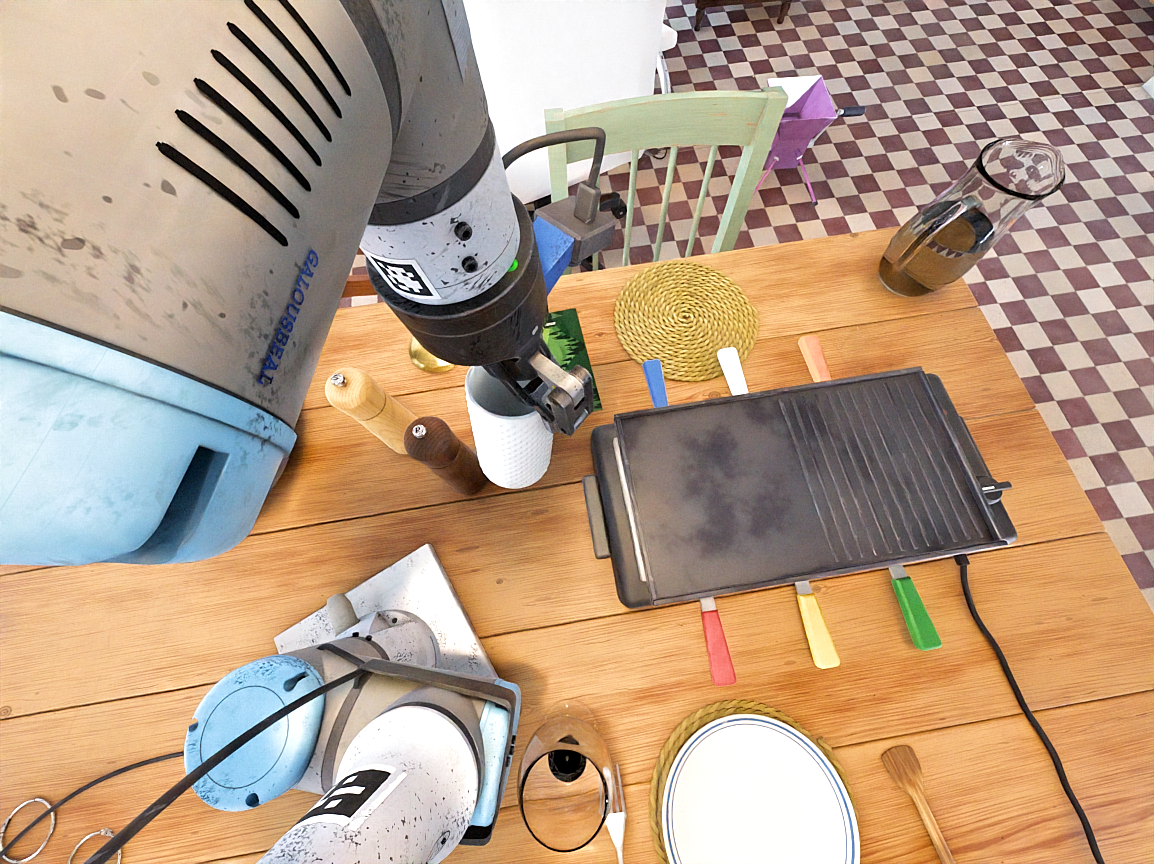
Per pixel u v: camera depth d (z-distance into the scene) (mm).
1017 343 1435
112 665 490
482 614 497
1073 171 1677
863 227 1613
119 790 450
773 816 419
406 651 421
